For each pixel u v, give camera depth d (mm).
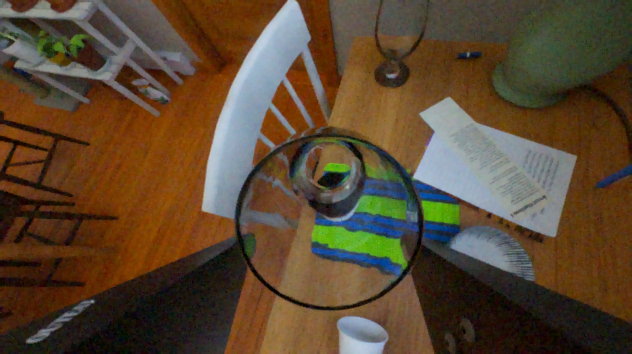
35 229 1489
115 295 57
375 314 350
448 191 384
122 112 1707
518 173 376
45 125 1823
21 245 950
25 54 1337
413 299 347
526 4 764
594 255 325
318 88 603
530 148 387
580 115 391
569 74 319
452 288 78
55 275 1345
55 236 1440
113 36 1600
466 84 449
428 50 492
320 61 1383
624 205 338
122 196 1447
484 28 871
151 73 1795
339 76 1327
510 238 315
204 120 1531
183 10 1275
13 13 1211
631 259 316
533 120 403
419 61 487
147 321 55
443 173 396
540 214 352
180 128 1547
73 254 1119
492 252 342
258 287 1111
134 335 51
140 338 53
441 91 454
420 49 497
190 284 72
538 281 327
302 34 475
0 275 1418
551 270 328
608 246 325
